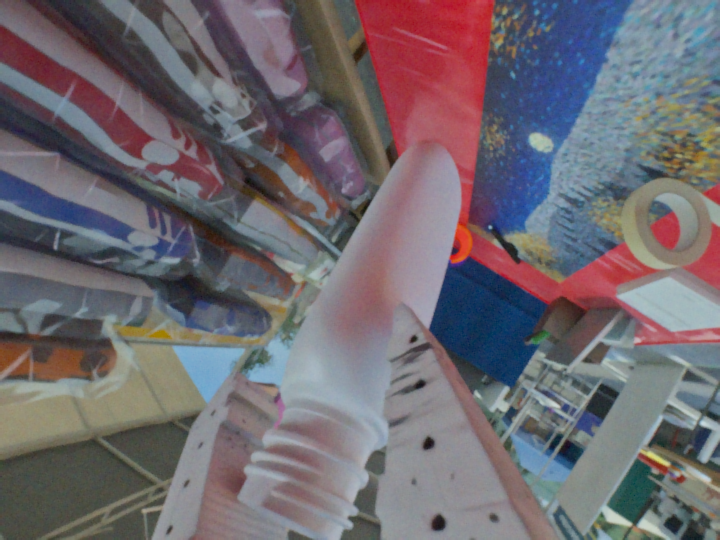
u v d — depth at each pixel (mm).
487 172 452
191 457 71
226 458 69
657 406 2388
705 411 1966
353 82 408
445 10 247
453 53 289
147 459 3156
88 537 1964
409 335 60
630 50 186
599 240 416
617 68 202
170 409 4434
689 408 2268
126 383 4068
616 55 195
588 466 2801
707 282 335
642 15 166
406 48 319
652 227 324
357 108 464
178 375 5130
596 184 326
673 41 168
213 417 79
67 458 2625
